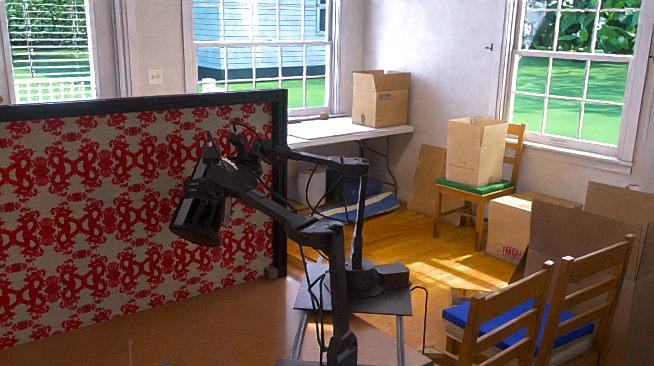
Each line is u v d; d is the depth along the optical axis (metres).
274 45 5.454
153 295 2.048
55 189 1.786
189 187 1.642
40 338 1.854
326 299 2.075
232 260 2.208
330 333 1.910
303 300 2.065
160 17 4.703
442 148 5.426
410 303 2.059
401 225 5.220
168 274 2.065
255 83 5.420
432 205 5.448
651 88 2.819
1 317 1.774
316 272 2.291
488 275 4.246
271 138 2.197
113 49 4.650
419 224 5.255
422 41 5.434
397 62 5.700
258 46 5.355
